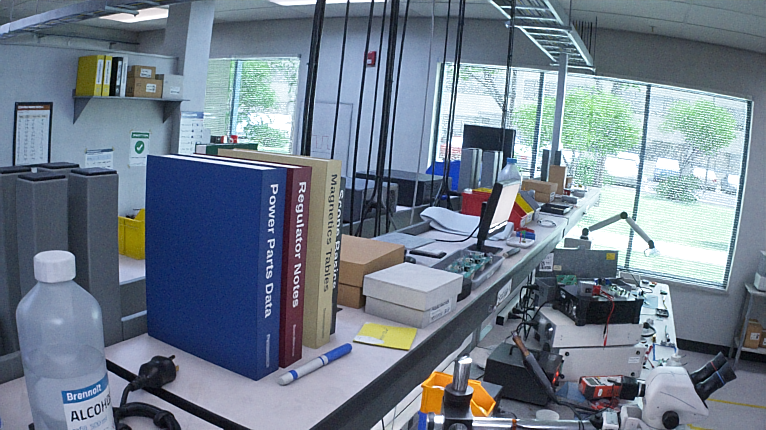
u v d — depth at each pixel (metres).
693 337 4.605
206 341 0.634
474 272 1.133
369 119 5.657
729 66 4.178
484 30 5.060
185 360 0.631
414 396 1.751
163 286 0.656
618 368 2.076
